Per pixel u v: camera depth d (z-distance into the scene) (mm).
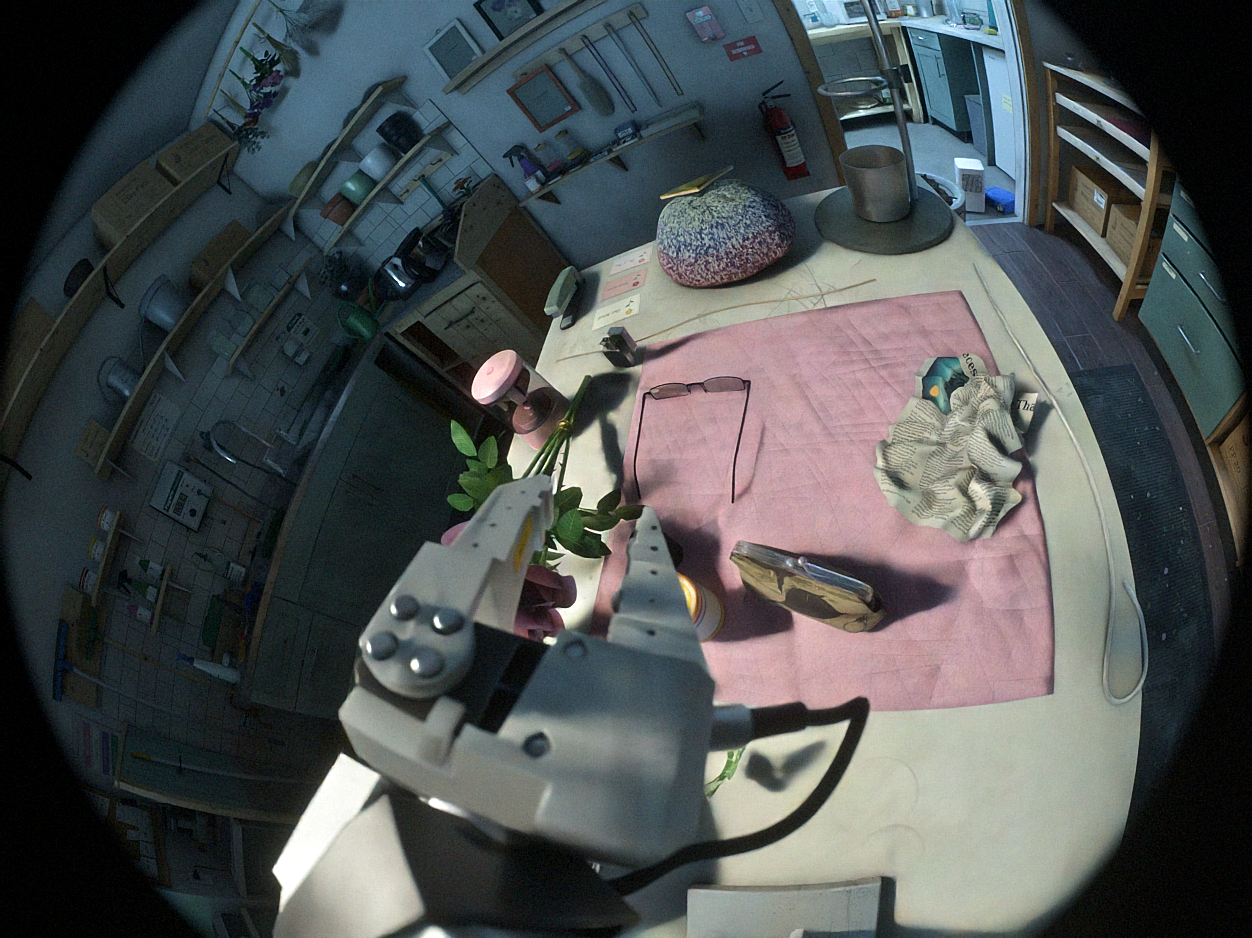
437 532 1880
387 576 1602
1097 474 188
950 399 288
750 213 458
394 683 55
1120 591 140
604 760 53
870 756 217
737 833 232
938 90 1325
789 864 196
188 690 947
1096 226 642
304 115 1061
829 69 1981
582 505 489
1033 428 245
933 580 256
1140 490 516
